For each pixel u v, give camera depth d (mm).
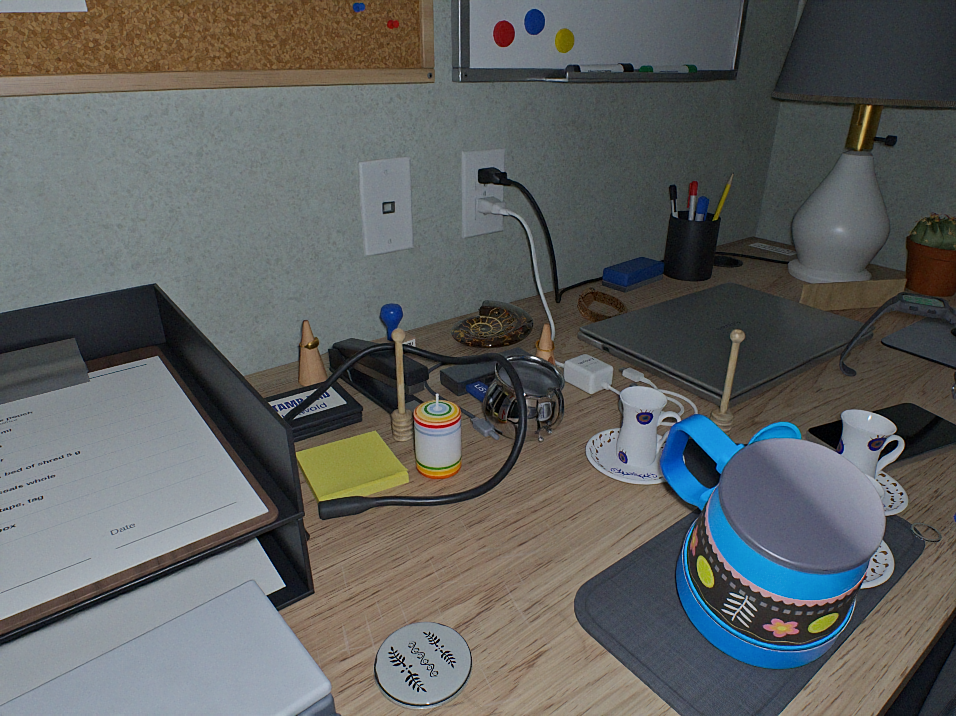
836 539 296
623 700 341
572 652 370
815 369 716
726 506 315
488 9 734
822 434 573
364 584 418
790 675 350
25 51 490
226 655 291
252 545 439
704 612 356
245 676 281
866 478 317
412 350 632
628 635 376
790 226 1258
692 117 1056
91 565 332
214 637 301
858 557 288
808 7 875
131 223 594
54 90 507
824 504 310
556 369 585
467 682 349
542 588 416
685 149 1075
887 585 411
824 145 1164
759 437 367
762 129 1200
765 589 311
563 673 357
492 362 687
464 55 730
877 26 787
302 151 671
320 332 763
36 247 552
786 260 1118
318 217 709
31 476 404
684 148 1072
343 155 701
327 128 679
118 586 324
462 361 617
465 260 863
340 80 651
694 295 885
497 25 744
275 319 721
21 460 420
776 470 327
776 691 341
